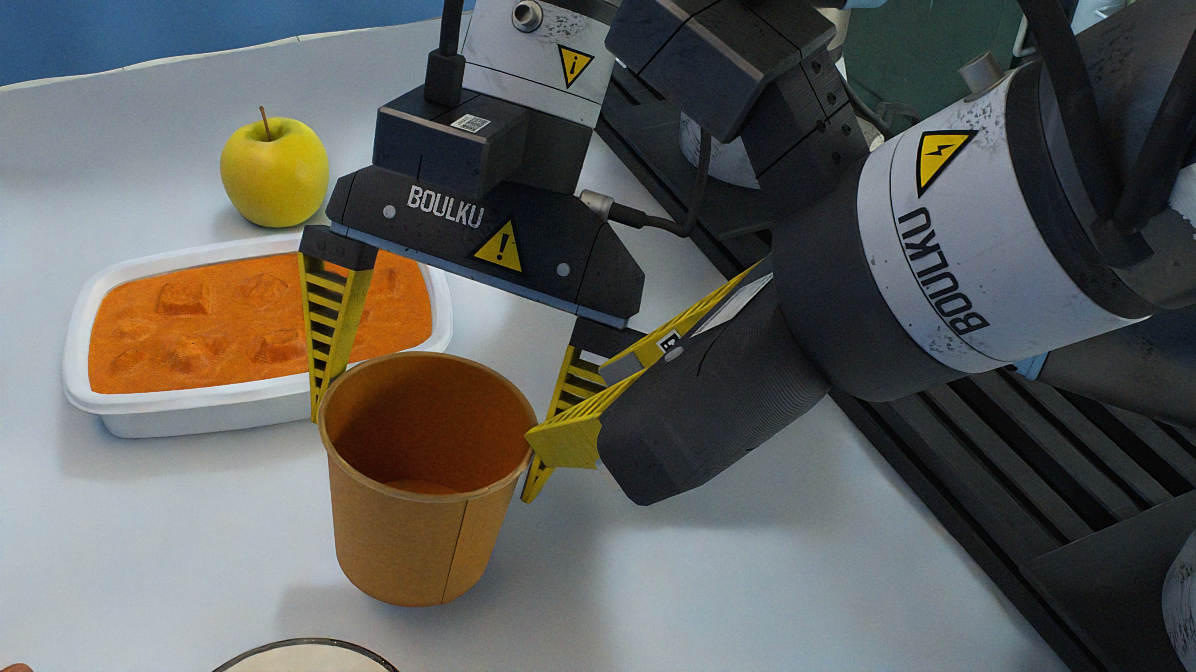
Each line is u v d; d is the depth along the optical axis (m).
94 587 0.519
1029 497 0.529
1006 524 0.515
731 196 0.723
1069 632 0.495
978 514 0.532
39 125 0.868
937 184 0.226
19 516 0.552
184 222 0.764
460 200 0.439
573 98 0.420
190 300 0.636
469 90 0.422
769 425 0.259
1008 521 0.515
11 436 0.596
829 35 0.265
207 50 0.975
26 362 0.644
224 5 0.955
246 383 0.576
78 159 0.828
